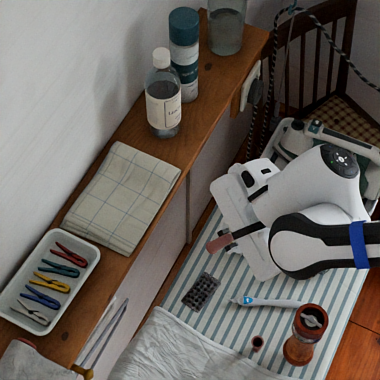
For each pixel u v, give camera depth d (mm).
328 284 1607
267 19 2254
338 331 1551
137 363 1508
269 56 2088
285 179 1146
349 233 990
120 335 2122
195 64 1388
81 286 1228
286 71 2171
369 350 2418
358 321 2471
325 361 1516
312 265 1041
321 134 1665
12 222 1181
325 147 1113
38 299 1229
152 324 1550
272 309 1576
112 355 2128
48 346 1200
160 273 2279
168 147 1413
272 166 1245
